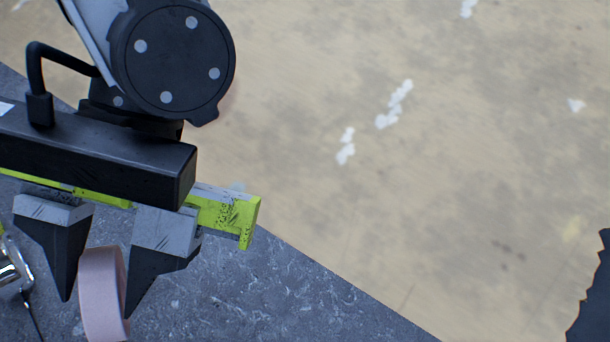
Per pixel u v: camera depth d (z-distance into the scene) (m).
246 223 0.377
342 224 0.596
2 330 0.536
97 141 0.303
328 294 0.560
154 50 0.294
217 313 0.549
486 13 0.728
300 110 0.655
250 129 0.642
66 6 0.300
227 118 0.647
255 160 0.625
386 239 0.590
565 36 0.715
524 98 0.672
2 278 0.517
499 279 0.575
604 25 0.725
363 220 0.598
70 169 0.303
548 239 0.595
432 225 0.598
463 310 0.560
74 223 0.388
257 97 0.661
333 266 0.575
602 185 0.625
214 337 0.539
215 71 0.311
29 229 0.383
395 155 0.633
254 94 0.663
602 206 0.614
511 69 0.690
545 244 0.593
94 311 0.394
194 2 0.296
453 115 0.659
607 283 1.535
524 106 0.667
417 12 0.725
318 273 0.569
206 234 0.584
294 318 0.549
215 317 0.547
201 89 0.310
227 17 0.711
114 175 0.300
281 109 0.655
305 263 0.573
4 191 0.597
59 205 0.381
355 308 0.555
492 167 0.631
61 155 0.299
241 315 0.549
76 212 0.387
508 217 0.605
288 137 0.639
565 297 0.569
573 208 0.612
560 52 0.704
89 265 0.404
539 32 0.717
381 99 0.665
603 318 1.494
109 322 0.399
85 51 0.682
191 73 0.305
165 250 0.375
